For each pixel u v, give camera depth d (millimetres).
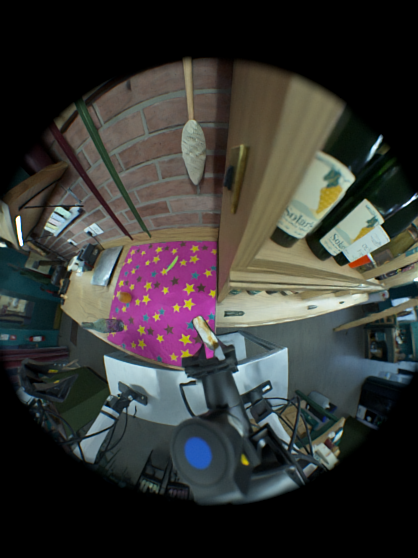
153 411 188
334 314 1064
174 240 475
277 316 465
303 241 138
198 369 105
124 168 125
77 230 261
